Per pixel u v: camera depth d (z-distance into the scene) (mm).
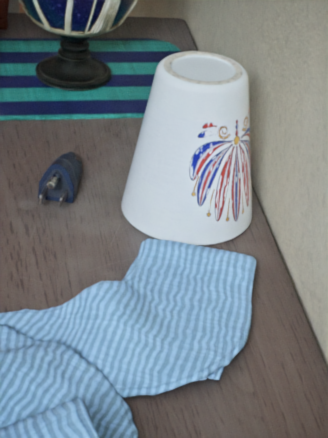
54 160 663
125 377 519
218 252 607
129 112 781
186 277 591
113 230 644
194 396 521
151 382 518
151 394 515
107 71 827
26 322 550
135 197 644
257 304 592
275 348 559
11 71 824
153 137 622
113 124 765
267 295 600
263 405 520
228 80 606
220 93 600
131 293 561
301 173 610
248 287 588
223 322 559
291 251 631
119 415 497
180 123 608
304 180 605
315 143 584
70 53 807
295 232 623
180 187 622
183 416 508
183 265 599
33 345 519
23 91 795
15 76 817
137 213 644
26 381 488
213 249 610
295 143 623
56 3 747
